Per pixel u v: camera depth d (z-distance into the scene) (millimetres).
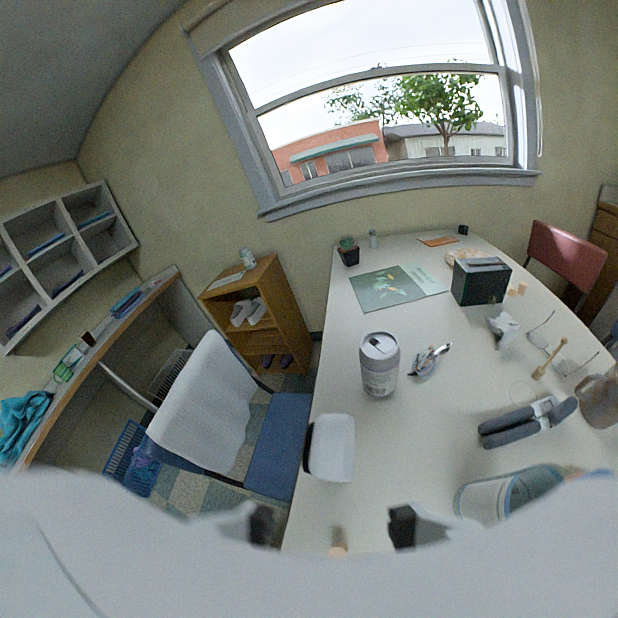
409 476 187
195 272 1309
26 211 353
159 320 1664
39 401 406
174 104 519
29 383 477
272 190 870
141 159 741
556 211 377
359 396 325
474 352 280
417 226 792
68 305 825
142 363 1416
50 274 678
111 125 542
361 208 816
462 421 208
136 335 1372
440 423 225
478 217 638
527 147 286
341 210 848
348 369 380
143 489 750
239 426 507
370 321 461
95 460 749
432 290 451
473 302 352
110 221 1004
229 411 486
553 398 123
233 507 695
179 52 302
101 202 931
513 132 305
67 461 549
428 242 660
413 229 809
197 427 383
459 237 625
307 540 157
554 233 306
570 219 341
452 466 167
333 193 787
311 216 902
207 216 993
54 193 593
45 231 597
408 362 336
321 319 1363
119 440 940
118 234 1134
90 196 836
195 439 360
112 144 640
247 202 906
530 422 125
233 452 457
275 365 1383
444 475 164
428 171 565
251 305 1143
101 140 603
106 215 946
